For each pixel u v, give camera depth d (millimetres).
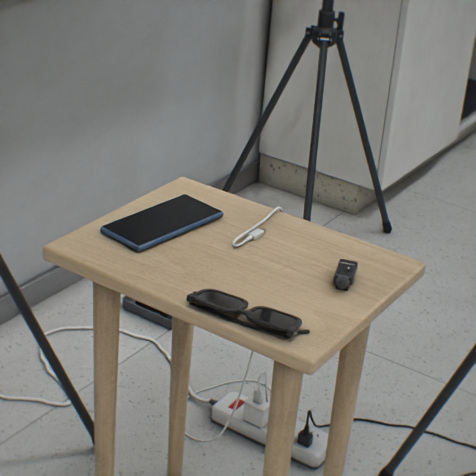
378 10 2409
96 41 2057
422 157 2760
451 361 2084
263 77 2671
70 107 2056
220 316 1179
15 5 1830
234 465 1744
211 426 1836
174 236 1342
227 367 2005
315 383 1980
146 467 1721
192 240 1345
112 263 1274
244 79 2594
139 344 2052
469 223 2675
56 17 1934
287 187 2751
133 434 1797
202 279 1257
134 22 2142
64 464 1709
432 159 3041
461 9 2665
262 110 2723
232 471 1730
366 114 2527
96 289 1332
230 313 1192
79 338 2053
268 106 2378
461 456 1810
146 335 2083
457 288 2359
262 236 1371
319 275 1289
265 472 1281
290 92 2629
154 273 1260
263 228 1393
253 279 1267
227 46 2477
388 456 1797
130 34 2144
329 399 1937
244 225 1396
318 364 1130
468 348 2133
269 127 2703
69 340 2043
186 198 1431
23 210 2035
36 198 2057
